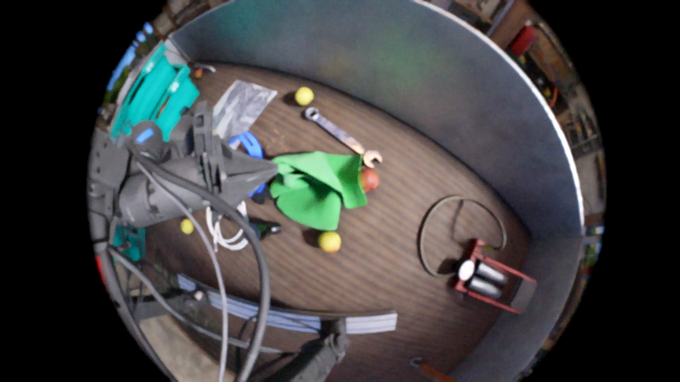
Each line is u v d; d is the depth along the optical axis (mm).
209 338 310
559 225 205
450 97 269
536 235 371
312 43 300
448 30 135
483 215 417
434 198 421
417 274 390
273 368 312
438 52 190
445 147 433
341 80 407
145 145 67
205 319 322
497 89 169
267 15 215
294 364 132
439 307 372
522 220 417
